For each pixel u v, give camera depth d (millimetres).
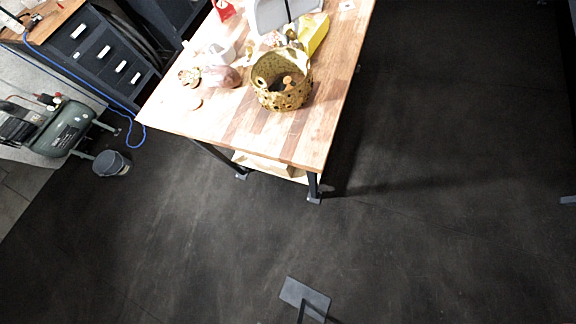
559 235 949
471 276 955
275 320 1042
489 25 1516
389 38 1664
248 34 706
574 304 848
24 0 1297
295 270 1117
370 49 1657
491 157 1146
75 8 1225
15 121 1311
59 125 1494
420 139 1271
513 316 872
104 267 1357
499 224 1014
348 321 981
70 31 1252
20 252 1555
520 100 1242
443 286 961
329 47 599
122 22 1528
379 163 1262
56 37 1202
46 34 1143
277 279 1117
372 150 1305
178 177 1531
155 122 622
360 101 1474
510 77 1315
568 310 845
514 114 1215
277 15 419
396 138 1305
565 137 1109
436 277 980
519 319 864
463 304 921
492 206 1050
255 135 524
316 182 856
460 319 903
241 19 753
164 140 1717
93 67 1414
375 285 1017
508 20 1499
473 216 1050
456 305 925
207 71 570
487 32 1494
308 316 1021
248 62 646
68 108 1527
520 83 1286
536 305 871
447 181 1142
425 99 1375
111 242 1423
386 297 989
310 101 532
